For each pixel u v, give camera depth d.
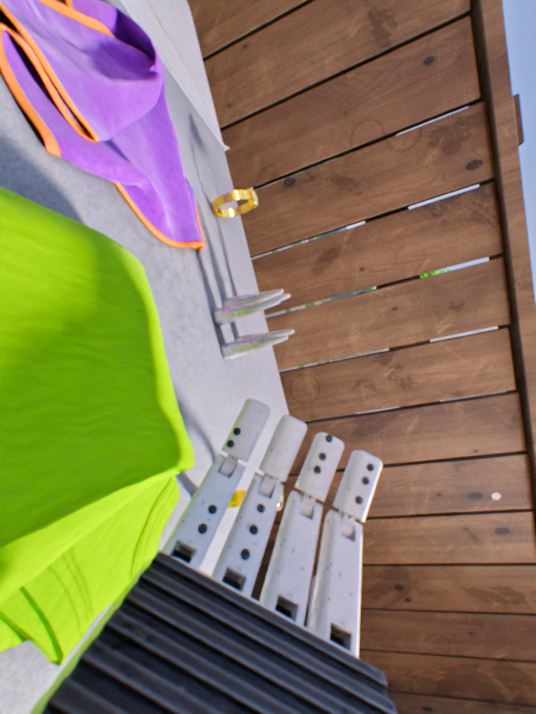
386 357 0.659
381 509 0.735
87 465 0.092
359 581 0.107
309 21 0.568
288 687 0.062
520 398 0.621
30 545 0.084
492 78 0.512
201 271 0.303
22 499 0.073
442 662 0.781
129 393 0.118
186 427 0.219
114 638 0.057
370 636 0.818
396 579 0.764
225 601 0.077
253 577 0.098
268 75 0.603
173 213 0.263
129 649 0.057
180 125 0.328
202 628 0.066
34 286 0.090
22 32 0.135
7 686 0.093
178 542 0.100
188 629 0.064
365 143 0.589
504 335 0.596
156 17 0.322
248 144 0.638
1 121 0.129
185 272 0.268
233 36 0.604
